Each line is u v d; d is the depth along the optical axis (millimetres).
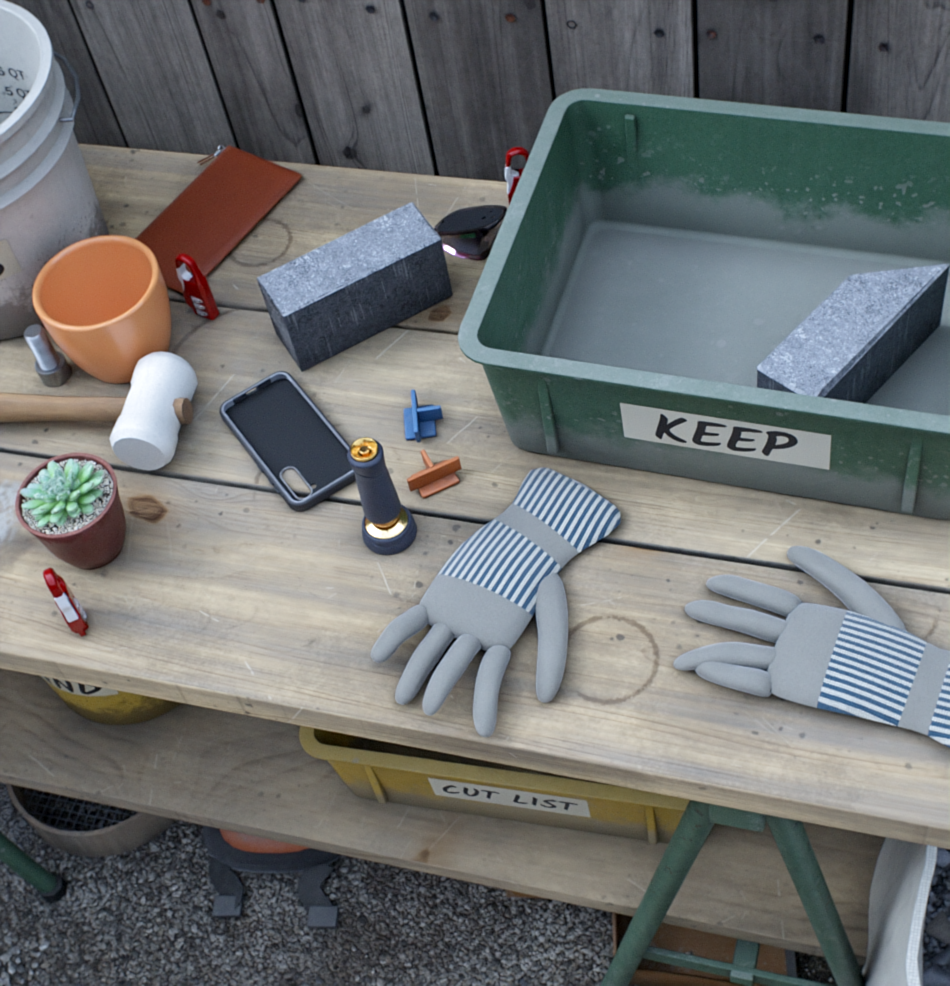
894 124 1379
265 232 1629
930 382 1393
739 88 1528
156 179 1699
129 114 1786
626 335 1473
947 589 1282
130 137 1817
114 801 1853
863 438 1244
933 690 1212
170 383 1459
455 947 1994
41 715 1922
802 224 1484
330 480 1427
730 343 1450
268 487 1438
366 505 1334
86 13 1678
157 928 2060
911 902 1334
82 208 1556
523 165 1688
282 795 1815
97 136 1833
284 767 1835
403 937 2010
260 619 1355
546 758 1252
